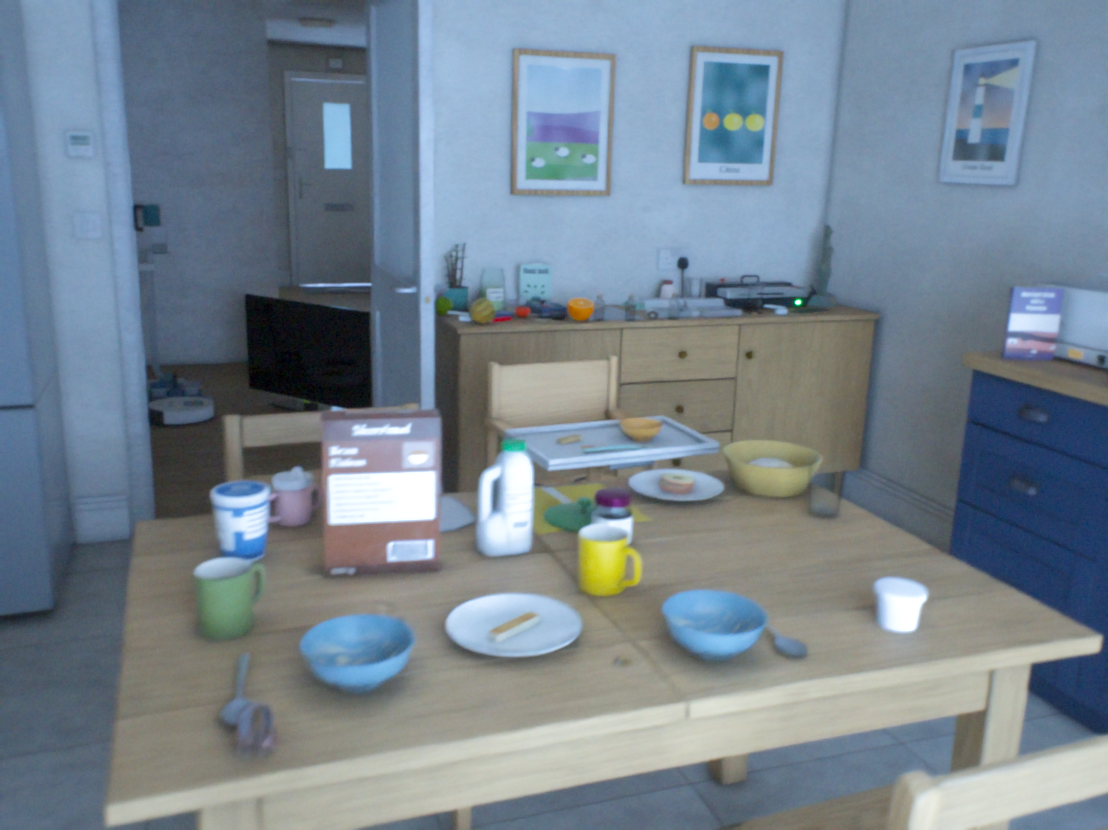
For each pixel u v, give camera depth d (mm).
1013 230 3528
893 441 4181
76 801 2324
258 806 1217
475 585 1686
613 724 1314
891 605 1560
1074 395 2584
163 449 4957
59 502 3416
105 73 3455
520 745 1274
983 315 3678
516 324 3690
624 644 1498
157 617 1547
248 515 1727
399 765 1223
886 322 4180
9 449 3012
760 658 1468
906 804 1006
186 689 1347
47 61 3405
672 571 1764
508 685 1375
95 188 3538
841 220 4425
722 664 1448
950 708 1567
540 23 3912
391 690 1355
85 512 3761
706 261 4388
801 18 4269
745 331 3997
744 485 2177
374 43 3625
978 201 3672
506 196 4026
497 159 3979
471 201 3984
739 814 2331
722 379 4016
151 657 1428
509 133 3971
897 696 1526
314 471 2361
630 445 2410
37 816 2273
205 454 4895
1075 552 2657
